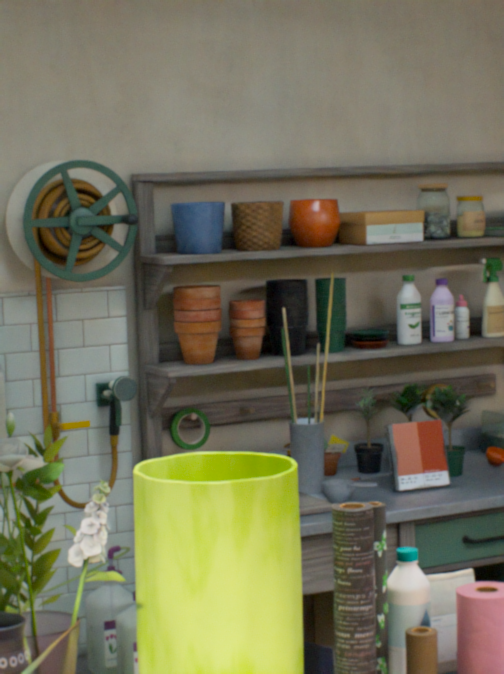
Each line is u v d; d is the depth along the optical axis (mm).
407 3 4872
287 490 2551
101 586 4391
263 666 2535
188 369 4395
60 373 4459
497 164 4970
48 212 4222
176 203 4507
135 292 4551
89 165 4242
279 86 4701
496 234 4917
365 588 2609
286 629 2552
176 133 4567
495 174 5066
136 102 4505
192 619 2510
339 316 4636
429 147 4948
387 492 4477
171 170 4569
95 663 4360
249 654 2518
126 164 4507
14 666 2123
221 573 2494
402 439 4477
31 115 4371
